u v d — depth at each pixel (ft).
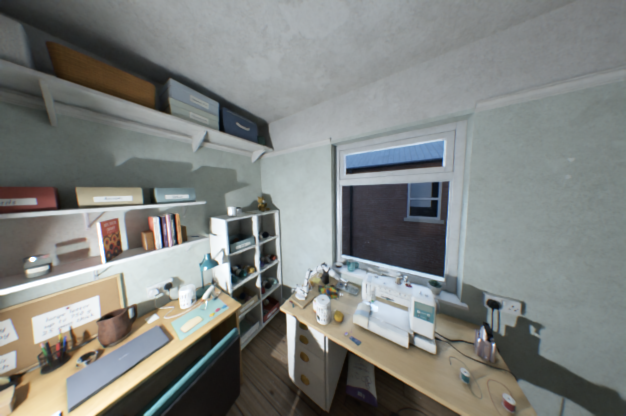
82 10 2.254
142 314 3.606
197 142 4.178
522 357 2.872
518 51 2.600
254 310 5.657
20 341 2.408
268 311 6.078
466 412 1.903
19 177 2.393
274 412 3.487
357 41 2.815
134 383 2.271
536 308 2.729
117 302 3.245
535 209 2.643
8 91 2.281
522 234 2.746
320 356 3.270
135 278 3.494
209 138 4.541
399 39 2.795
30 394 2.170
